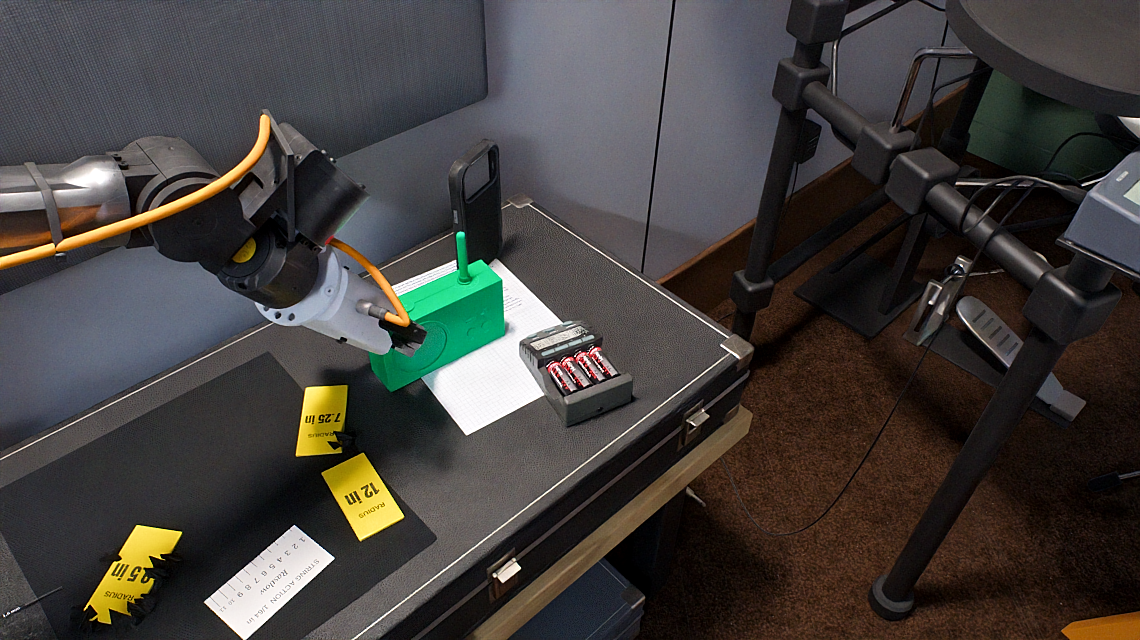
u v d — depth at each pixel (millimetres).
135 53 635
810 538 1356
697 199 1487
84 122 636
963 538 1364
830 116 1099
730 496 1413
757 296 1419
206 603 644
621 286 941
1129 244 672
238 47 690
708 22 1226
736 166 1525
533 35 991
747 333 1499
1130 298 1827
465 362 846
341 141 815
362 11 753
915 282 1830
